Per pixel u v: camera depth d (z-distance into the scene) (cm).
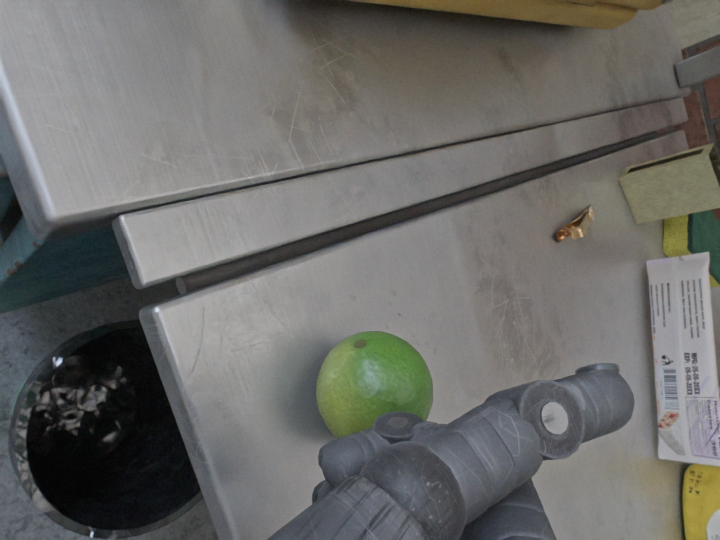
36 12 16.1
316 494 15.2
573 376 12.6
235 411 18.6
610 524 33.9
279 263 20.8
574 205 36.0
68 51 16.6
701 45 131.2
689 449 37.3
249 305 19.5
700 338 37.7
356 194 23.6
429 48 28.1
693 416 37.2
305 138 22.1
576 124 37.7
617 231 39.7
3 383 84.8
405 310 24.6
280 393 19.9
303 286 21.1
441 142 27.9
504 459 10.5
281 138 21.3
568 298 34.0
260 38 21.3
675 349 38.7
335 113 23.3
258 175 20.4
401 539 8.9
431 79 27.9
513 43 33.6
